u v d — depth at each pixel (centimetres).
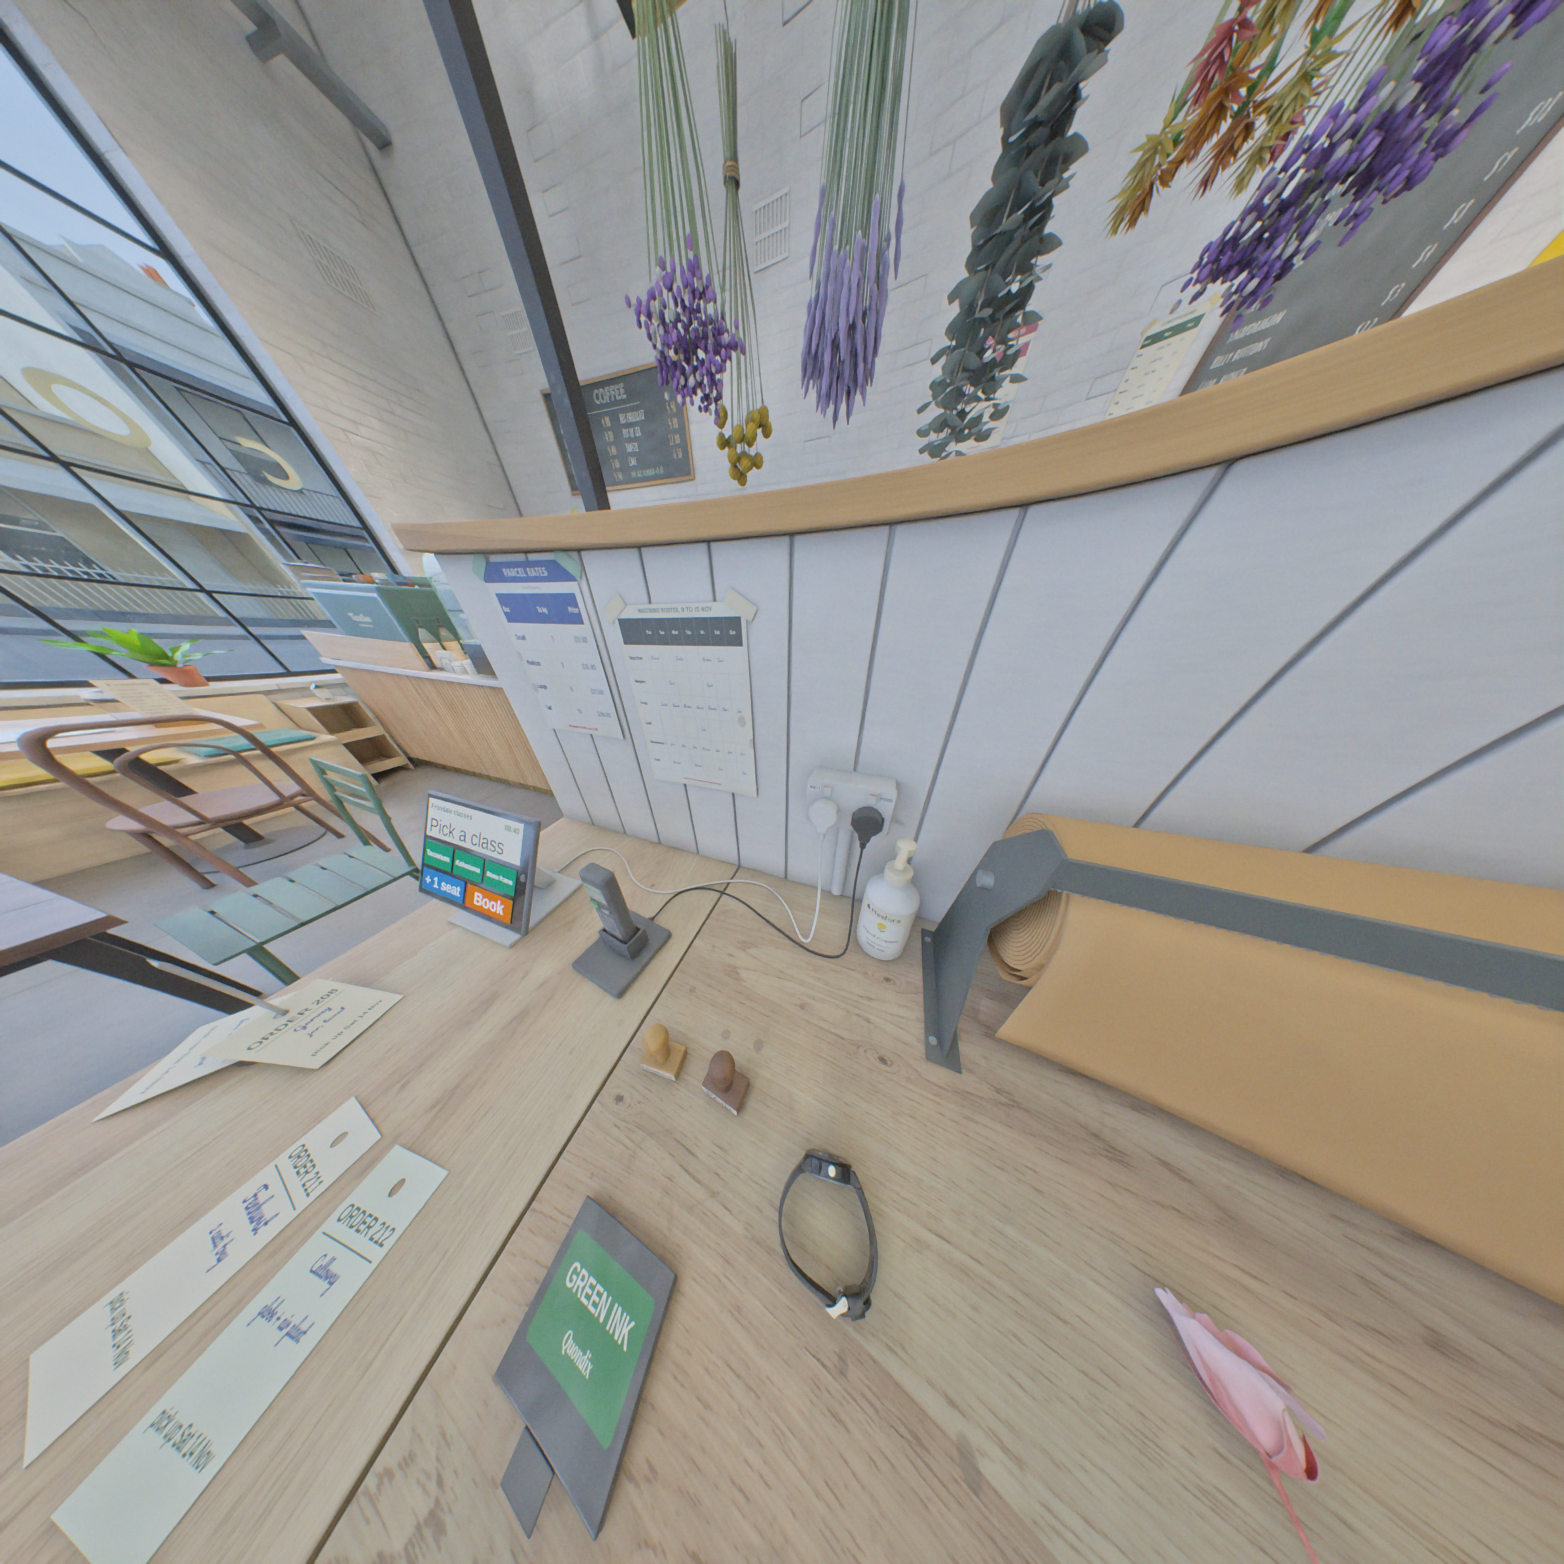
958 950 38.0
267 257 256.4
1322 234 180.1
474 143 41.3
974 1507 23.0
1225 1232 30.4
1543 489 22.5
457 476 330.2
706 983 45.5
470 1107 36.2
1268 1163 33.5
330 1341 27.9
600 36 225.8
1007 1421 24.4
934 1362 25.4
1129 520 25.8
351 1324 28.2
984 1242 28.7
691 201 41.9
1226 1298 28.3
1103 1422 24.8
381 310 291.6
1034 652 31.1
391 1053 40.8
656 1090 36.2
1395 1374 27.6
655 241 46.5
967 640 32.5
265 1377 27.4
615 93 229.9
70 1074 126.5
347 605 222.0
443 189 279.9
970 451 231.3
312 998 44.5
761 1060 38.0
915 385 227.2
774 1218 29.3
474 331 311.6
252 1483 25.4
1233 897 20.0
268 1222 32.3
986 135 191.9
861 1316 25.2
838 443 252.0
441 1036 41.7
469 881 50.7
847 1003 42.9
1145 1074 27.2
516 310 291.9
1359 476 23.1
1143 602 27.5
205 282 247.0
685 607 41.2
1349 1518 24.5
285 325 259.6
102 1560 25.1
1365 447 22.7
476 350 317.8
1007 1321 26.5
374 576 222.9
